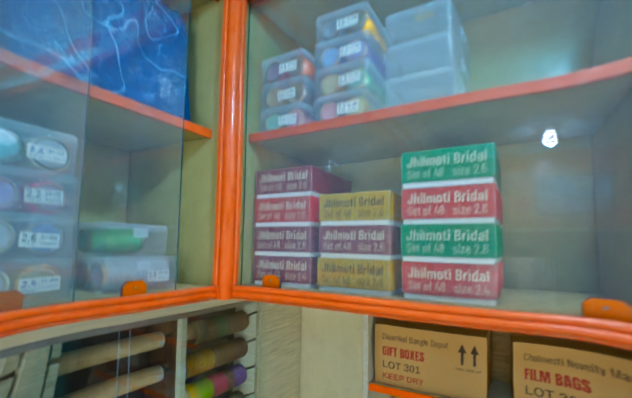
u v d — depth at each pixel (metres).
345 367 1.436
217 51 0.955
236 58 0.916
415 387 1.080
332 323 1.482
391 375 1.120
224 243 0.868
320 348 1.500
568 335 0.531
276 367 1.389
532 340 0.960
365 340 1.145
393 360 1.120
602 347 0.922
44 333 0.688
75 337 0.737
